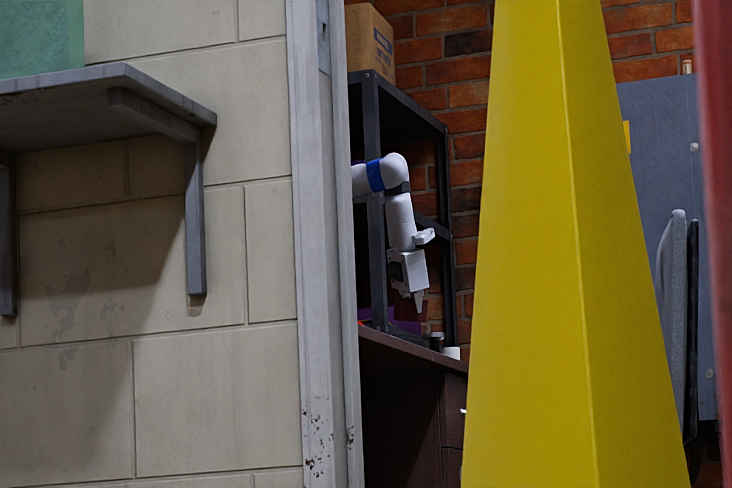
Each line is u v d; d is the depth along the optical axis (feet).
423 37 20.948
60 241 10.461
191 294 10.096
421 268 16.072
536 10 8.782
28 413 10.403
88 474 10.245
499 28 8.913
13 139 10.270
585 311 8.347
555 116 8.611
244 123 10.186
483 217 8.794
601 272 8.507
